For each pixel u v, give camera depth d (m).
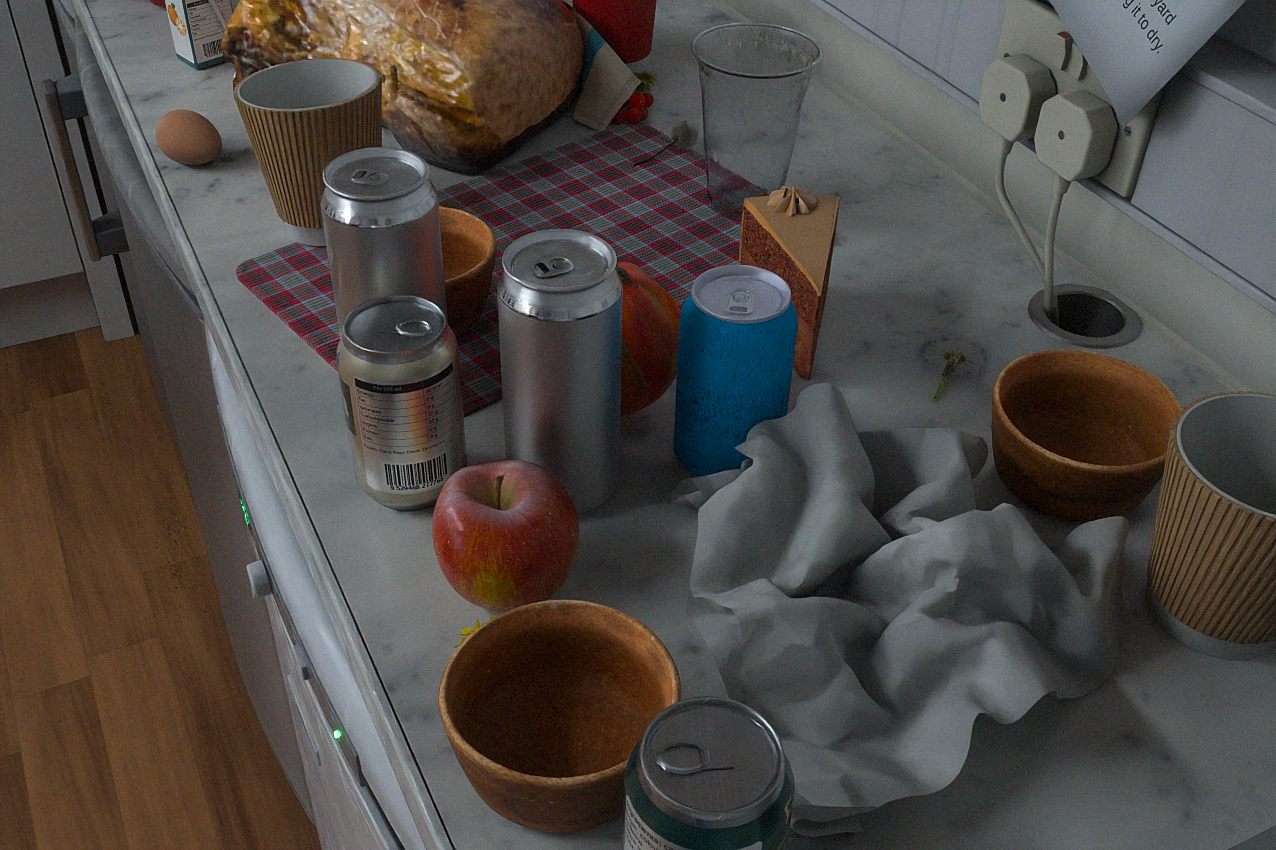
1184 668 0.690
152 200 1.145
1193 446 0.697
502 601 0.685
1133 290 0.939
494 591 0.678
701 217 1.026
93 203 2.247
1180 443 0.657
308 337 0.894
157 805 1.660
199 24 1.194
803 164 1.102
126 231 1.365
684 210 1.033
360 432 0.732
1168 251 0.899
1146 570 0.745
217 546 1.488
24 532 2.028
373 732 0.714
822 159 1.109
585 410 0.715
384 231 0.736
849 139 1.137
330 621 0.771
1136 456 0.799
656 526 0.764
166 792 1.675
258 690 1.592
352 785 0.794
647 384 0.791
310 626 0.776
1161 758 0.646
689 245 0.994
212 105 1.163
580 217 1.022
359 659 0.685
